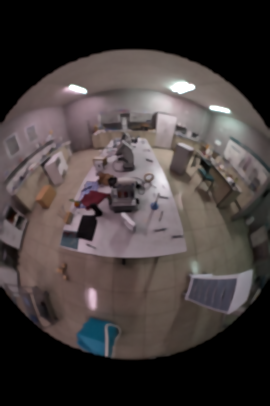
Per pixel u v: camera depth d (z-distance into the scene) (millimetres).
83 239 562
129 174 1014
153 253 523
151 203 756
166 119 2514
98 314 509
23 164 1071
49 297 423
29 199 1340
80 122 2624
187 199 1796
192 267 970
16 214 879
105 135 3077
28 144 971
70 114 2053
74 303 547
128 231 617
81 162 2866
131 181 740
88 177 995
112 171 1056
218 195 1640
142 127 2970
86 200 758
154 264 1069
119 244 560
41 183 1801
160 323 403
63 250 1089
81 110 2077
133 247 549
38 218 1388
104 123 2832
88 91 1121
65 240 535
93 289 791
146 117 2772
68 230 588
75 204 688
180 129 3047
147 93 1681
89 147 3930
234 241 1055
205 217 1510
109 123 2986
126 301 718
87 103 1842
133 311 605
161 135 3217
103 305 639
